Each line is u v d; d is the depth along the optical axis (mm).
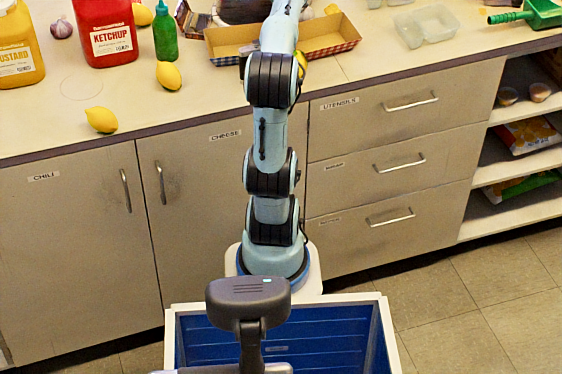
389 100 2343
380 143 2462
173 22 2212
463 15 2427
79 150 2105
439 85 2365
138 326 2725
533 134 2877
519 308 2969
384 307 2148
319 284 2256
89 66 2272
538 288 3026
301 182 2473
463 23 2402
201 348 2279
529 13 2359
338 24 2369
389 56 2308
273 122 1768
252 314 1419
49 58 2291
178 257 2538
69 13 2422
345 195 2586
